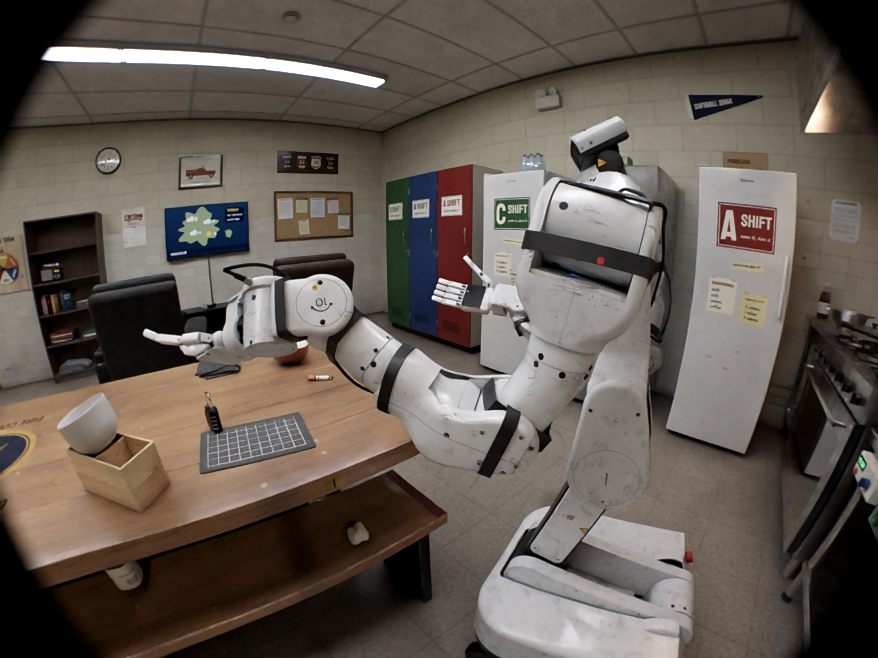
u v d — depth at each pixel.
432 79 2.953
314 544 0.740
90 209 2.364
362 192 4.839
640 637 0.492
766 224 1.276
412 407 0.419
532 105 2.883
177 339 0.412
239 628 0.736
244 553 0.663
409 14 1.772
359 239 4.990
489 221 2.774
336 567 0.677
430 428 0.406
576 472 0.561
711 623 0.685
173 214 3.064
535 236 0.345
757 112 1.476
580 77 2.436
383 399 0.425
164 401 0.803
